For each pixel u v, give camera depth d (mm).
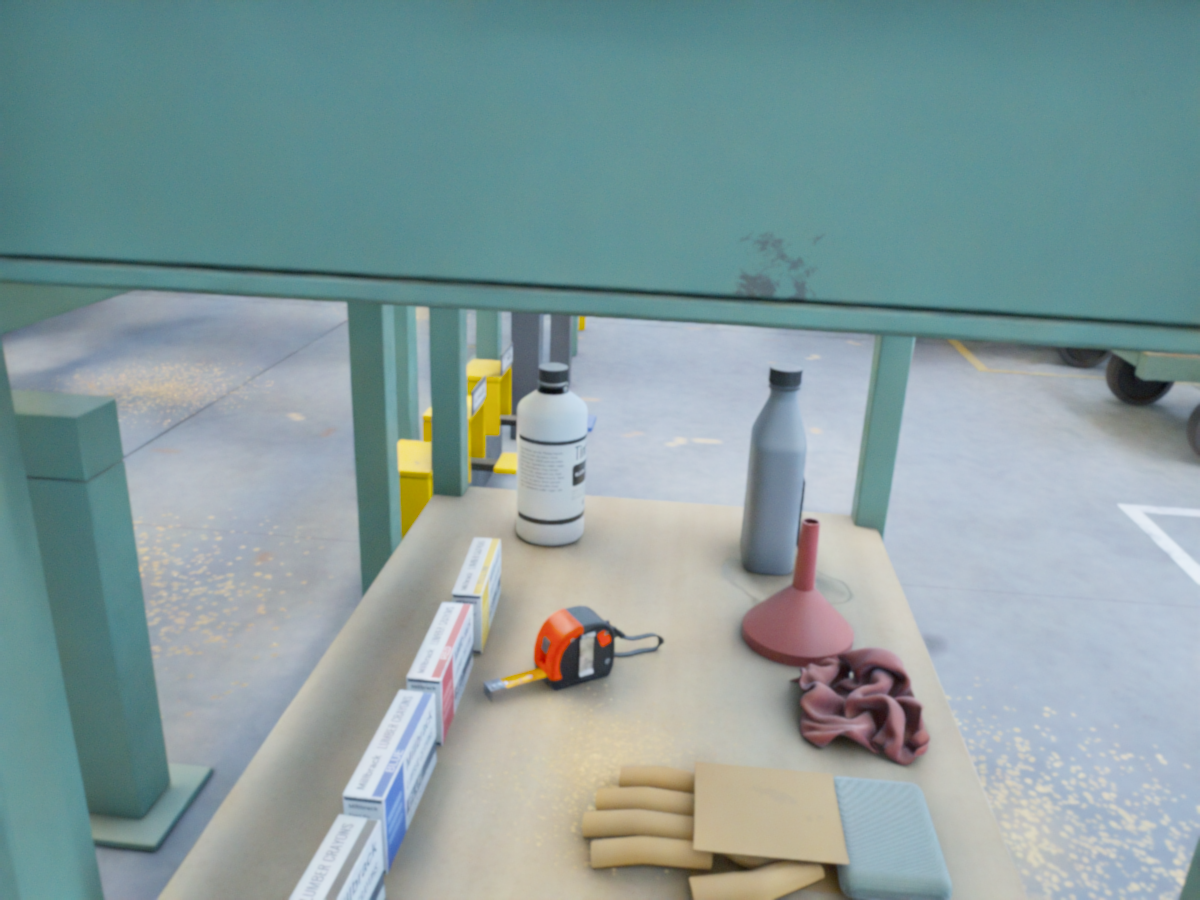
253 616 1569
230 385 2766
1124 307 335
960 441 2572
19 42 338
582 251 346
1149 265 330
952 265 336
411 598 1006
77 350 3053
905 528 2016
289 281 359
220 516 1926
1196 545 1996
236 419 2487
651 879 655
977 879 666
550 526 1124
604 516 1226
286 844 670
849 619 1004
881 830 678
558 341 2830
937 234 333
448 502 1246
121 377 2795
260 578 1691
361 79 332
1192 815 1207
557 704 841
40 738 431
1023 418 2795
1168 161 318
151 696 1110
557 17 320
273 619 1563
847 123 323
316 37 329
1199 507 2197
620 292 352
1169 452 2561
